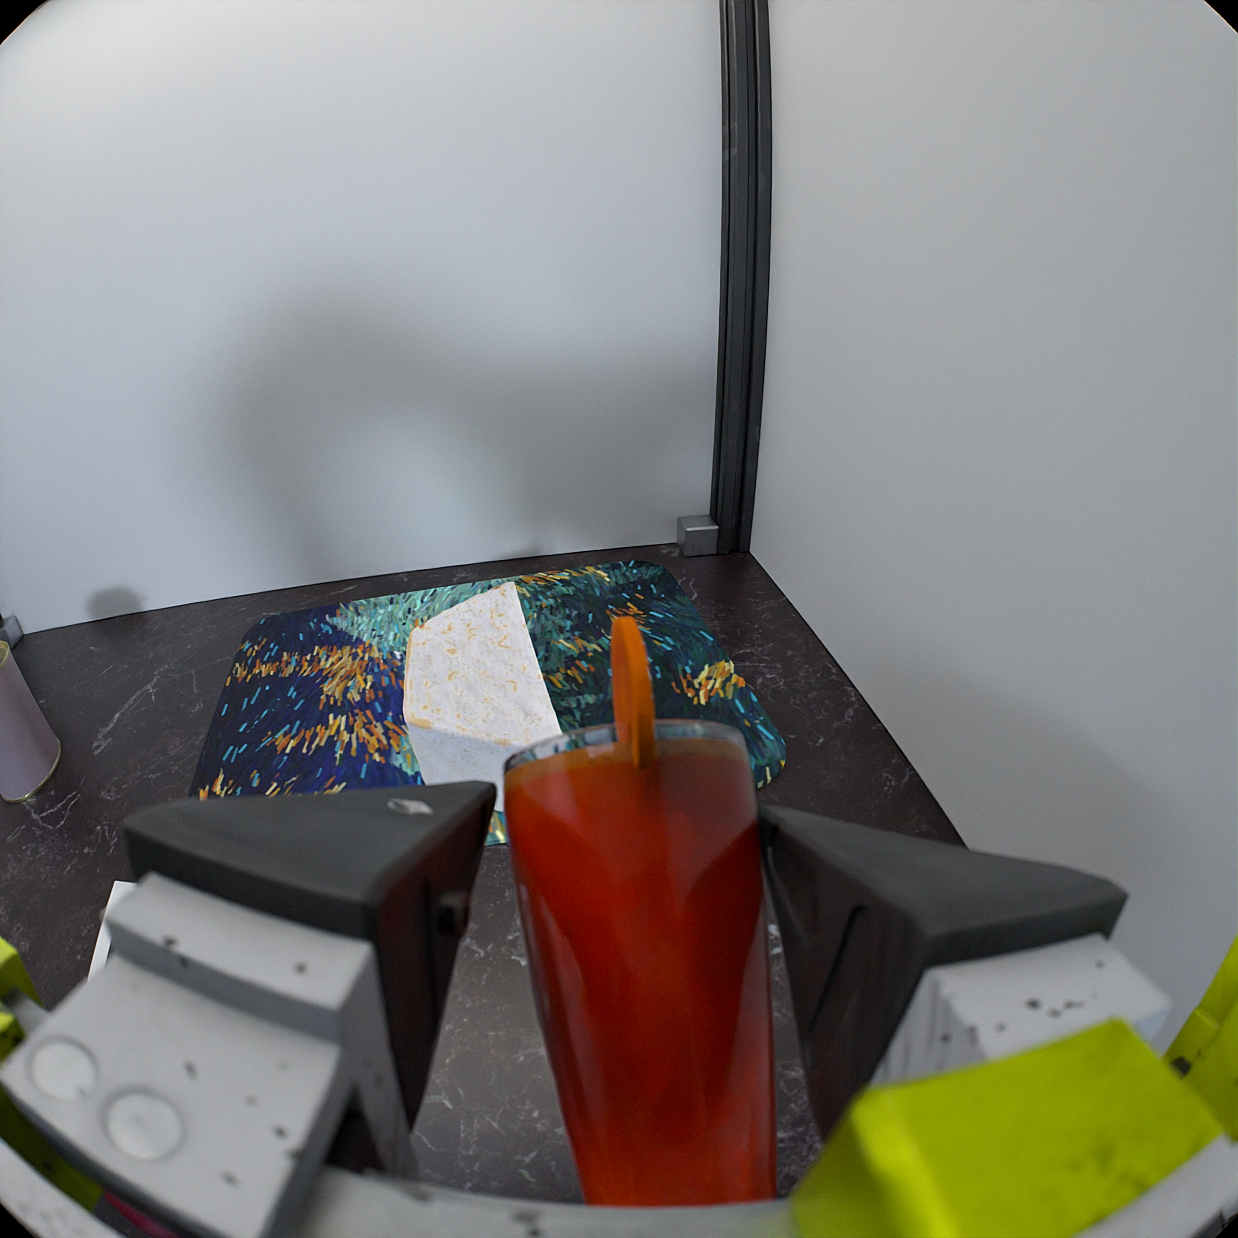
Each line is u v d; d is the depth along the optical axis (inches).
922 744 12.12
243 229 12.49
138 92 8.00
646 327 17.21
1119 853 6.51
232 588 18.70
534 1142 6.30
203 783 11.56
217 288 13.25
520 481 19.19
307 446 16.86
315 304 14.54
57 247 9.97
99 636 16.73
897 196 9.36
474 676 11.77
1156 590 5.90
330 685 14.75
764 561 19.89
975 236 7.75
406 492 18.52
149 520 16.46
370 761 12.60
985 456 9.16
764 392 17.86
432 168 13.11
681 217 15.38
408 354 16.15
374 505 18.49
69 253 10.34
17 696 9.95
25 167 7.29
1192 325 4.26
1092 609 7.20
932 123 7.45
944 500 10.56
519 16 10.57
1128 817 6.41
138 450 15.08
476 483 18.90
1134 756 6.39
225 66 8.85
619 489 20.06
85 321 11.97
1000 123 5.94
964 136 6.88
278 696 14.30
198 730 13.19
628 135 13.61
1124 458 6.12
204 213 11.72
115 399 13.86
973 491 9.67
